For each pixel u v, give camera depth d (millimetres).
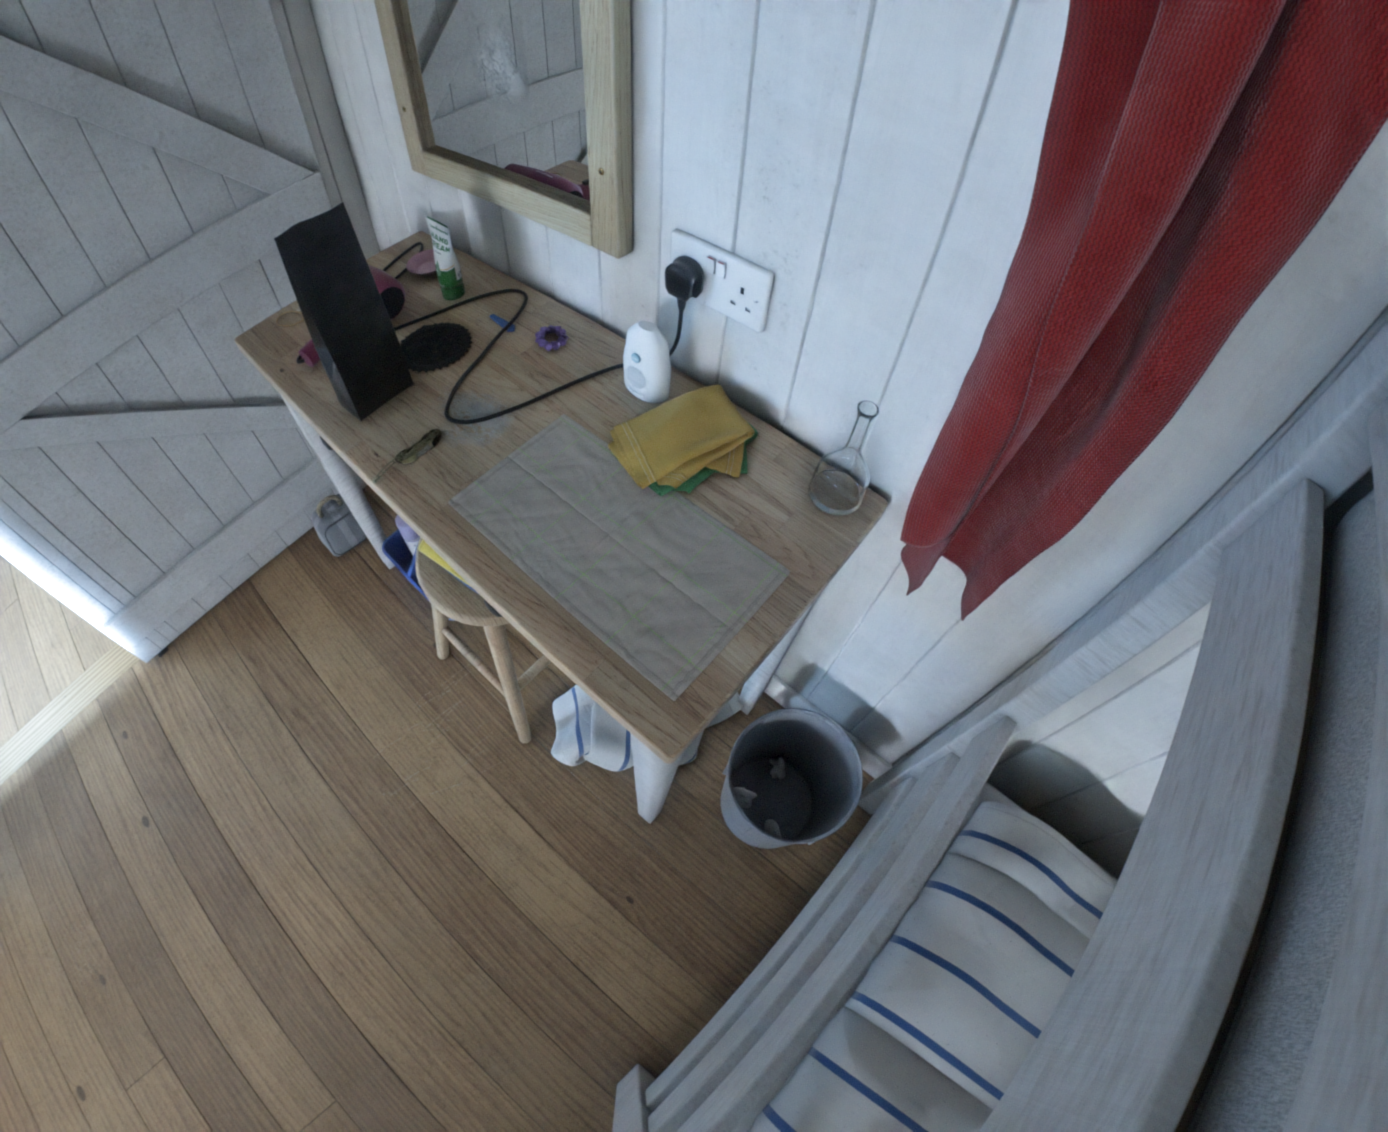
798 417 794
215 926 1090
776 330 726
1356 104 180
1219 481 430
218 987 1019
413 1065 963
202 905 1113
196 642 1473
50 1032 909
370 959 1077
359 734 1347
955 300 535
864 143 494
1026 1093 208
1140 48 255
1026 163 406
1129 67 266
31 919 1046
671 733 603
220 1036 962
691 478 770
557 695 1400
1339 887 159
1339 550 283
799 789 1261
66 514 1064
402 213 1176
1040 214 367
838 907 781
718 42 517
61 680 1400
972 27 363
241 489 1403
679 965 1082
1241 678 277
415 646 1470
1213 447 420
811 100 500
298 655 1456
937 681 919
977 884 690
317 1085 927
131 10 666
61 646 1459
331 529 1530
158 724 1344
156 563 1310
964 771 722
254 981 1033
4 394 837
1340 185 210
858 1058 584
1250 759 229
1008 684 761
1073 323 357
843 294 624
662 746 595
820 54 462
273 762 1304
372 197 1220
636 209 752
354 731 1350
